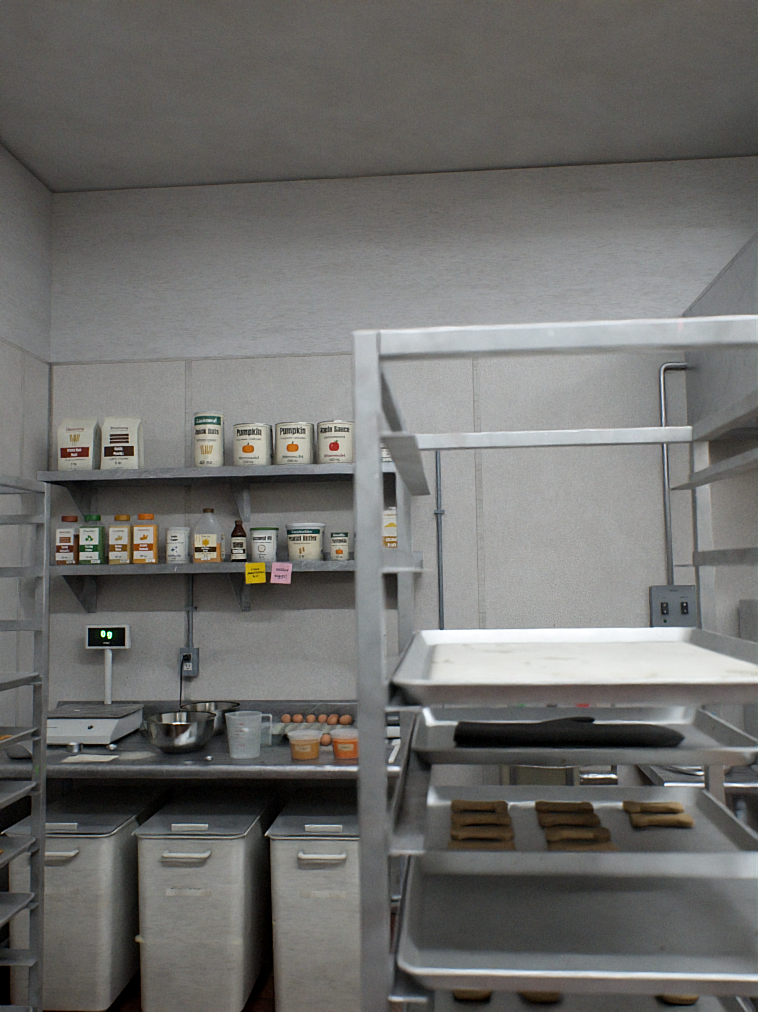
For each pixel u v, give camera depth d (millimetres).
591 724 1271
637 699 782
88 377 3664
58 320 3695
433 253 3585
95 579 3587
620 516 3437
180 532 3374
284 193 3658
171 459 3606
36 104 3035
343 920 2691
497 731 1235
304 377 3587
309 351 3595
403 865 1392
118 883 2837
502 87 2976
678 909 951
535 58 2810
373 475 805
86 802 3146
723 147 3429
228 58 2782
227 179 3638
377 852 778
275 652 3506
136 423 3447
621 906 962
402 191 3617
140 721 3372
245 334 3623
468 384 3529
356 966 2680
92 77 2876
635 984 760
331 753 2899
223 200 3678
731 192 3504
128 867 2925
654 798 1381
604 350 807
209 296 3649
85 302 3692
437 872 1075
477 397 3520
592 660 1126
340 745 2814
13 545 3339
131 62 2796
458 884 1037
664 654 1187
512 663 1106
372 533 801
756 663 1073
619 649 1269
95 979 2743
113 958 2794
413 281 3582
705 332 791
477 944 871
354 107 3089
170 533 3372
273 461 3570
